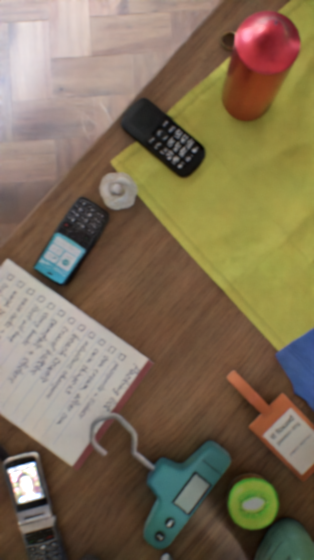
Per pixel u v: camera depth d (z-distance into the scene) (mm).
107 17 1308
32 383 533
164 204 543
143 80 1301
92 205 531
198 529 530
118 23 1307
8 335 535
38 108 1300
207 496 532
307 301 538
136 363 533
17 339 535
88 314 540
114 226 543
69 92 1301
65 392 533
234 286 535
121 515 532
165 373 537
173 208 542
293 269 539
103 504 532
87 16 1308
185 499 503
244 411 535
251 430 534
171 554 530
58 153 1295
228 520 531
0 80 1303
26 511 521
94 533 531
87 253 532
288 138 544
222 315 539
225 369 536
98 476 533
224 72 547
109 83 1301
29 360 534
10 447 535
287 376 536
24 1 1311
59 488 533
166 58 1302
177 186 543
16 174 1294
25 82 1303
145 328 539
